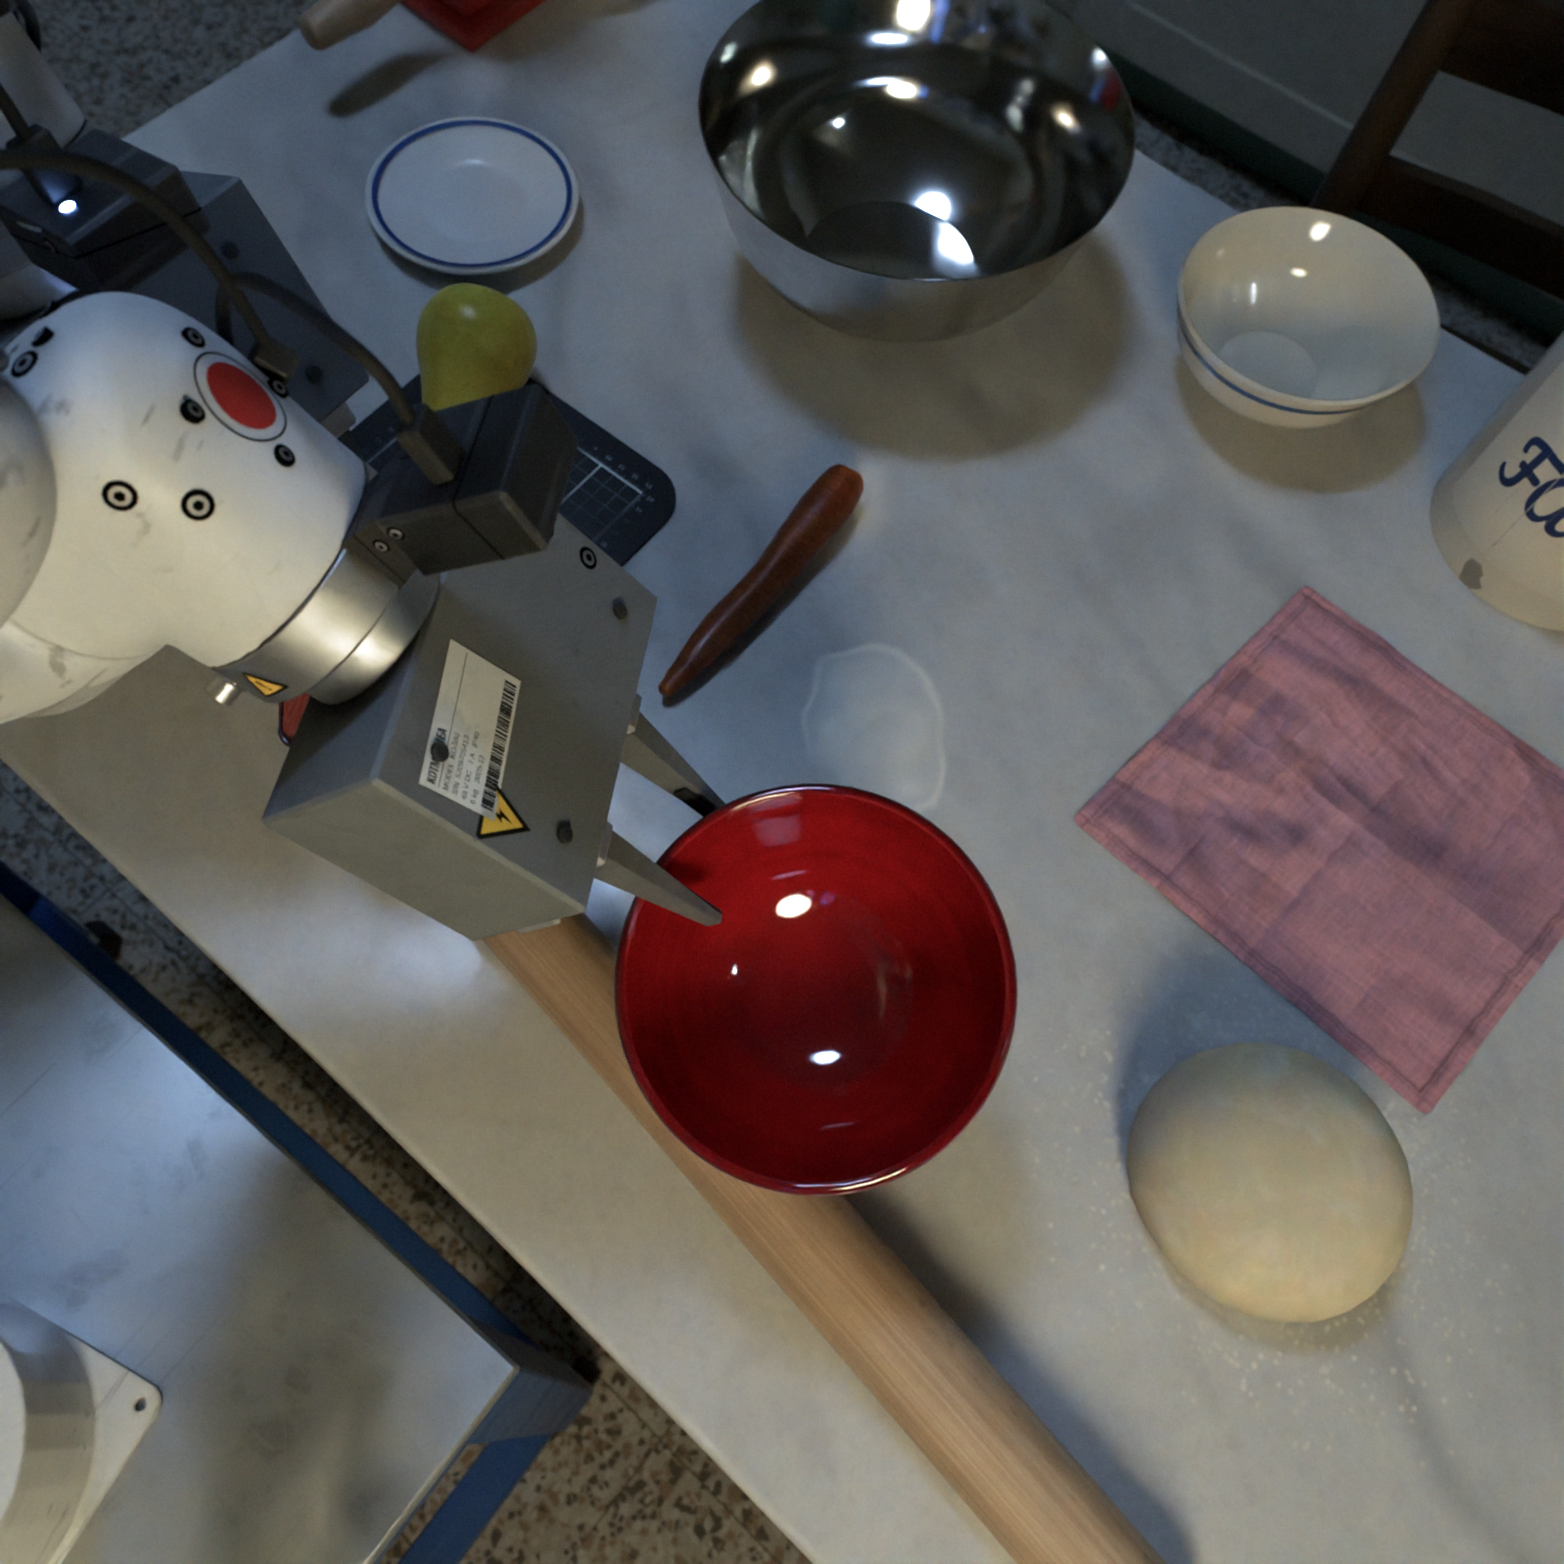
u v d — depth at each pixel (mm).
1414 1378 592
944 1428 537
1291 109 1862
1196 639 747
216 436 359
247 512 365
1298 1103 579
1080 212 794
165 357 356
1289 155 1984
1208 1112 583
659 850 678
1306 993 660
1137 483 792
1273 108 1877
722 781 696
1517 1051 656
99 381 343
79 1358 594
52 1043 657
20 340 358
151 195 331
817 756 705
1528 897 689
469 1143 613
